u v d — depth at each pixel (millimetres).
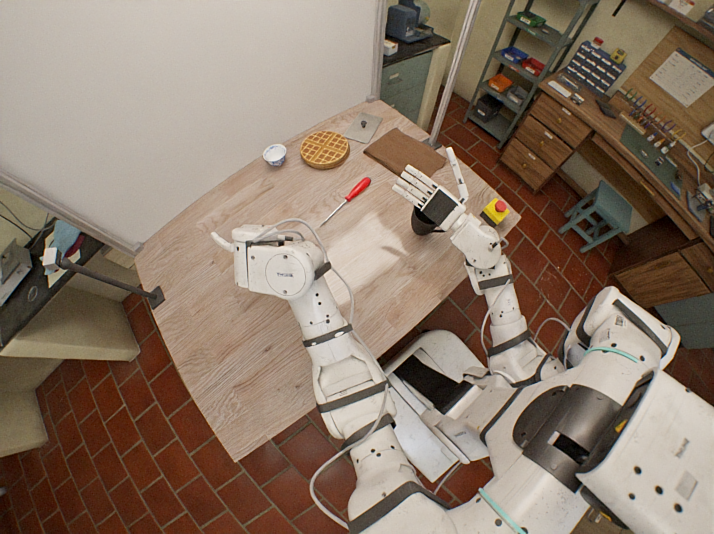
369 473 296
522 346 513
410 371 945
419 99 1567
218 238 549
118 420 1137
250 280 377
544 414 240
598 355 243
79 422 1098
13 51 209
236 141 761
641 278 1252
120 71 365
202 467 1088
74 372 1217
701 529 62
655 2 602
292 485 1086
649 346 217
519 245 1605
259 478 1091
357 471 320
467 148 1910
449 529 176
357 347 440
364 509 233
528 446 218
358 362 433
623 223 1181
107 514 900
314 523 1004
